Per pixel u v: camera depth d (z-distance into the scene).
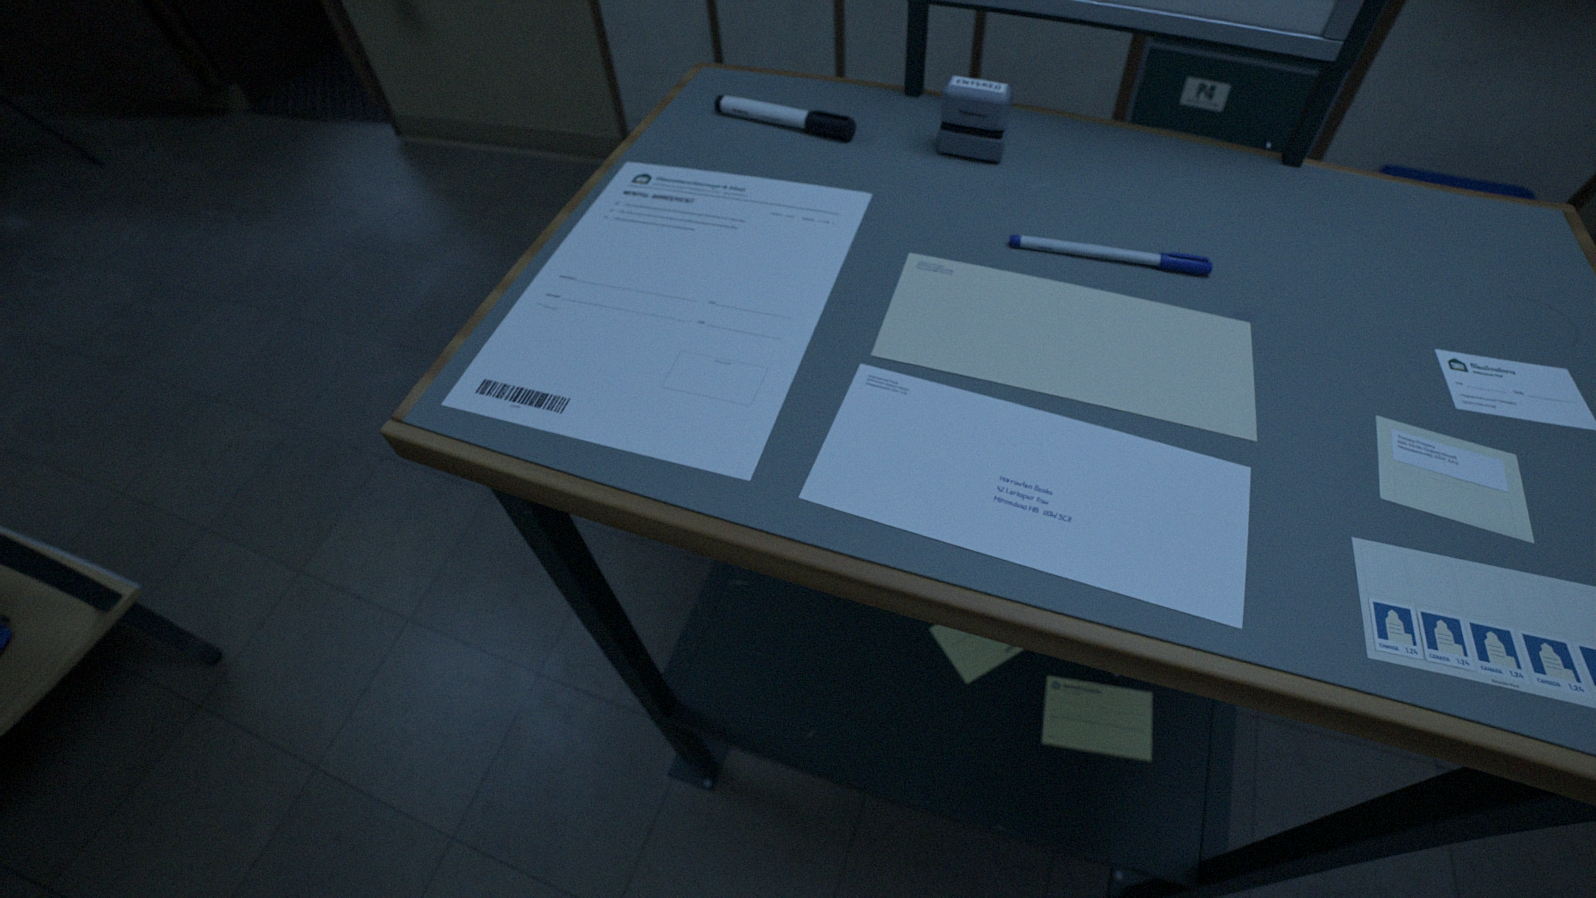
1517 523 0.388
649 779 1.195
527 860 1.119
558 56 2.022
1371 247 0.536
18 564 0.992
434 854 1.124
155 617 1.192
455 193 2.234
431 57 2.158
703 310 0.514
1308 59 0.530
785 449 0.441
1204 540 0.392
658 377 0.479
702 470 0.435
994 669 0.984
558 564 0.625
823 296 0.518
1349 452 0.423
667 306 0.518
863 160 0.617
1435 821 0.469
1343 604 0.366
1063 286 0.515
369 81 2.314
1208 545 0.390
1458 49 1.310
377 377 1.771
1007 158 0.613
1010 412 0.450
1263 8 0.513
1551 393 0.443
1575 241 0.533
